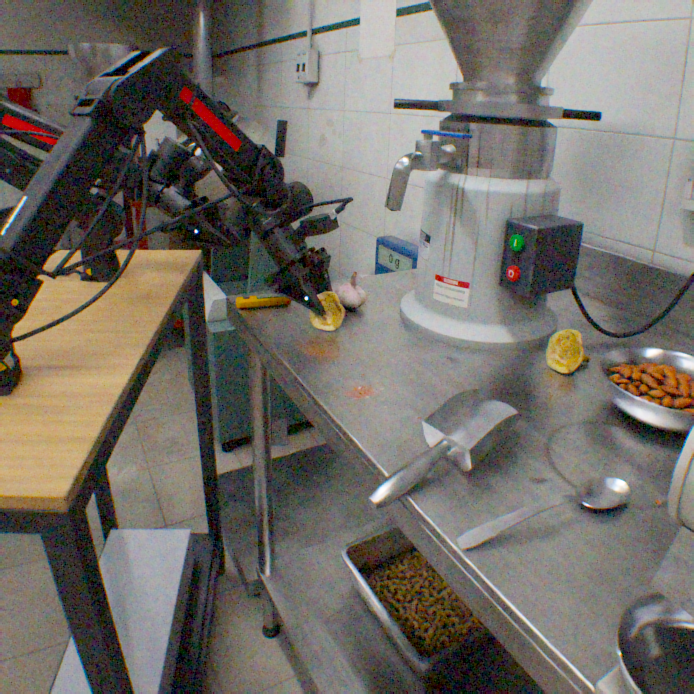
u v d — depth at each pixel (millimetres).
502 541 424
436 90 1387
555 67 1044
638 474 506
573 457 535
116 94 564
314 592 1083
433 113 1411
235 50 2812
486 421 563
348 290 902
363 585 996
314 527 1447
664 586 275
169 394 2232
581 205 1035
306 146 2144
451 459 521
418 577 1101
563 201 1073
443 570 434
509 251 727
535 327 807
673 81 833
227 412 1807
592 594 369
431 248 819
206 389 1176
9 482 409
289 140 2291
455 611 1014
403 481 472
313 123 2063
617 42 913
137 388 630
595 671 308
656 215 895
